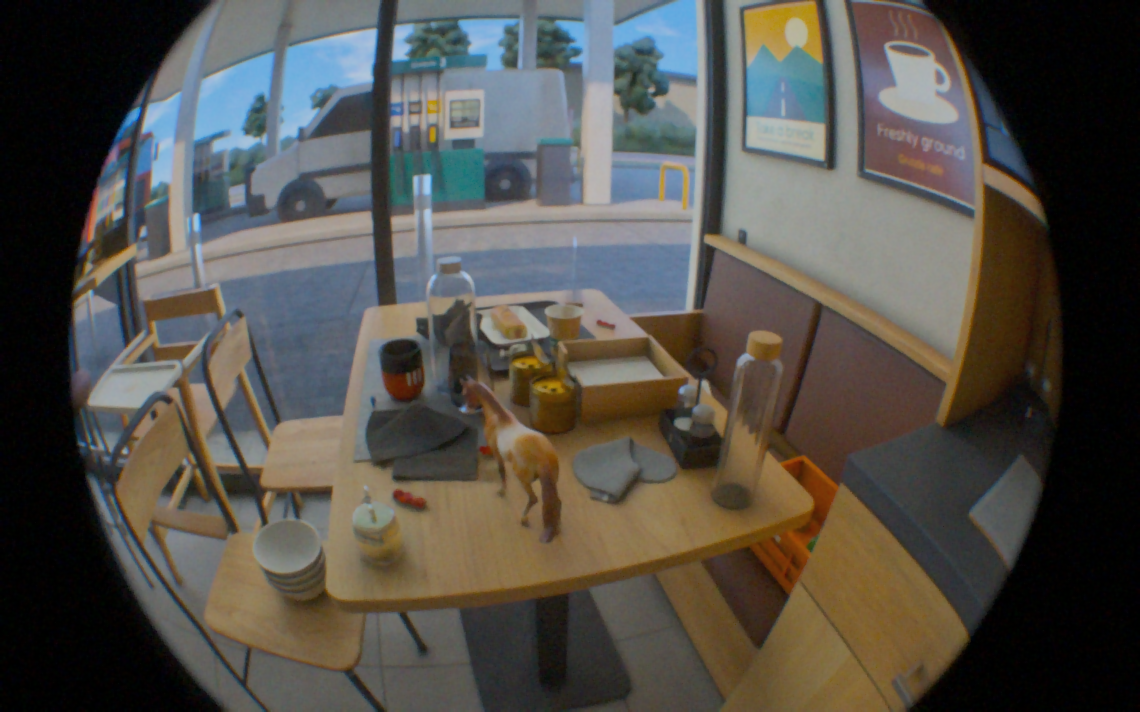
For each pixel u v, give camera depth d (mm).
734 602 874
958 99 585
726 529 641
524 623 1279
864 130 944
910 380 881
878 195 968
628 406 894
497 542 622
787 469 1054
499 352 1137
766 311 1409
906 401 889
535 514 675
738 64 1406
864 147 962
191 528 1023
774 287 1372
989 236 384
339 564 554
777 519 651
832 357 1138
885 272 992
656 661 1158
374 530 539
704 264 1766
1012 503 302
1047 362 458
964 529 311
